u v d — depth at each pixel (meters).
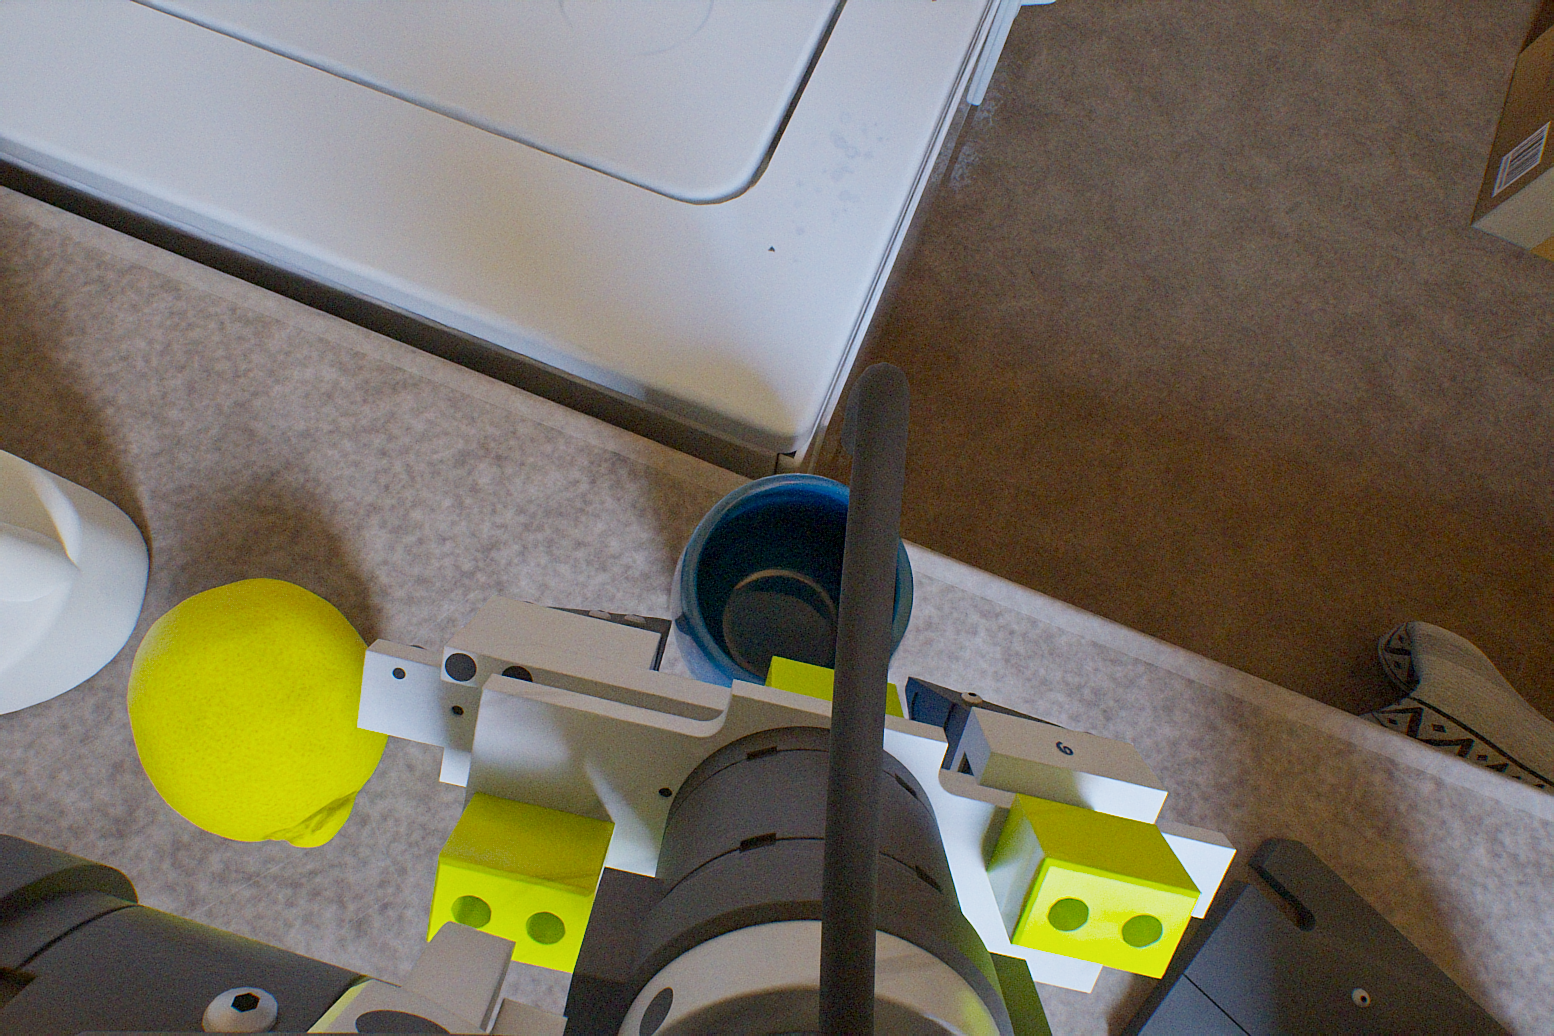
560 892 0.151
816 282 0.383
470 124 0.411
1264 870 0.312
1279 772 0.331
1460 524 1.348
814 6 0.432
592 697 0.169
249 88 0.403
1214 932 0.303
